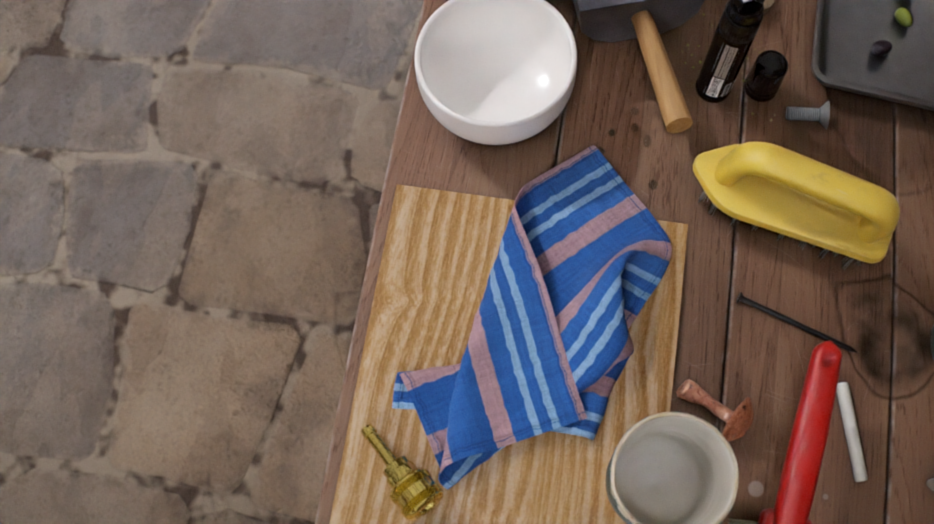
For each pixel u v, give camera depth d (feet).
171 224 5.318
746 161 2.075
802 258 2.257
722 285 2.241
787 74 2.425
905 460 2.088
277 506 4.789
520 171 2.353
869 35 2.452
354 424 2.145
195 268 5.233
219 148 5.477
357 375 2.194
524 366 2.141
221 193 5.383
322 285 5.177
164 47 5.722
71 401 5.000
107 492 4.824
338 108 5.537
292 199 5.356
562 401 2.094
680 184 2.331
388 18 5.729
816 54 2.350
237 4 5.804
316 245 5.257
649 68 2.284
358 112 5.533
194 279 5.211
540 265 2.253
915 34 2.450
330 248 5.248
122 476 4.863
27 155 5.519
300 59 5.653
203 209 5.356
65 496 4.820
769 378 2.163
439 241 2.286
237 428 4.924
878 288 2.226
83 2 5.865
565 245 2.268
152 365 5.051
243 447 4.889
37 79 5.688
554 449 2.114
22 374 5.057
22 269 5.258
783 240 2.273
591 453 2.108
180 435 4.917
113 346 5.101
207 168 5.445
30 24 5.826
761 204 2.179
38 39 5.784
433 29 2.285
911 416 2.121
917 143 2.351
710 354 2.187
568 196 2.314
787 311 2.214
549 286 2.236
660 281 2.236
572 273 2.242
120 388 5.022
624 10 2.323
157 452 4.889
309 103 5.557
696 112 2.396
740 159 2.089
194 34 5.758
